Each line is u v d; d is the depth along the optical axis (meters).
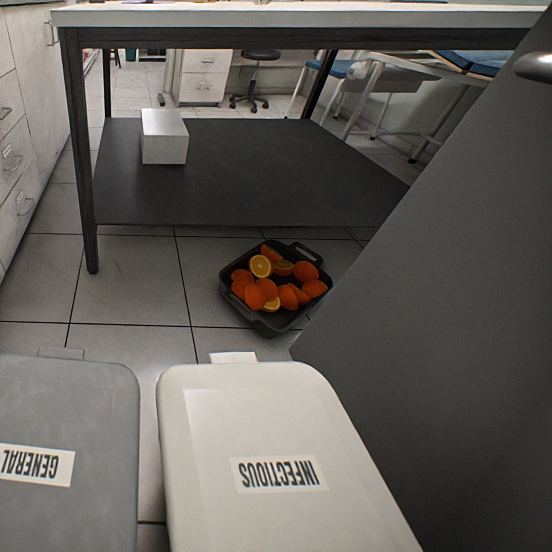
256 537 0.288
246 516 0.300
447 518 0.356
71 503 0.307
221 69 2.392
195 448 0.345
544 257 0.277
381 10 0.540
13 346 0.835
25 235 1.222
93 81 3.428
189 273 1.055
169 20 0.551
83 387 0.398
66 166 1.717
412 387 0.403
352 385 0.509
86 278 1.036
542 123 0.280
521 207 0.294
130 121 1.724
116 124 1.683
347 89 1.728
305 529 0.292
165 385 0.406
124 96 2.917
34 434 0.356
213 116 2.434
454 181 0.355
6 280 1.028
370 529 0.292
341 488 0.317
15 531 0.291
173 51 2.758
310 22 0.549
